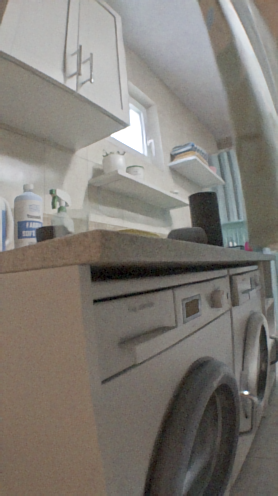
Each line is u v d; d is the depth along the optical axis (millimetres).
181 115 2434
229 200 2515
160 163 1937
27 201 736
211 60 1929
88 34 857
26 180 932
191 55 1874
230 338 766
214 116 2844
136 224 1506
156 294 430
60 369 287
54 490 299
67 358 281
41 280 309
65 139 1051
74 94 772
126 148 1659
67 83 727
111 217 1327
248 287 953
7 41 543
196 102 2565
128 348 351
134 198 1517
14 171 890
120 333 342
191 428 390
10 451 362
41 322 307
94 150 1281
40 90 722
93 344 277
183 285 532
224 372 546
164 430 391
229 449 598
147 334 382
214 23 125
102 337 313
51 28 692
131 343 336
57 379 290
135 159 1594
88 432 262
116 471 292
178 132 2280
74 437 274
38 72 644
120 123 982
